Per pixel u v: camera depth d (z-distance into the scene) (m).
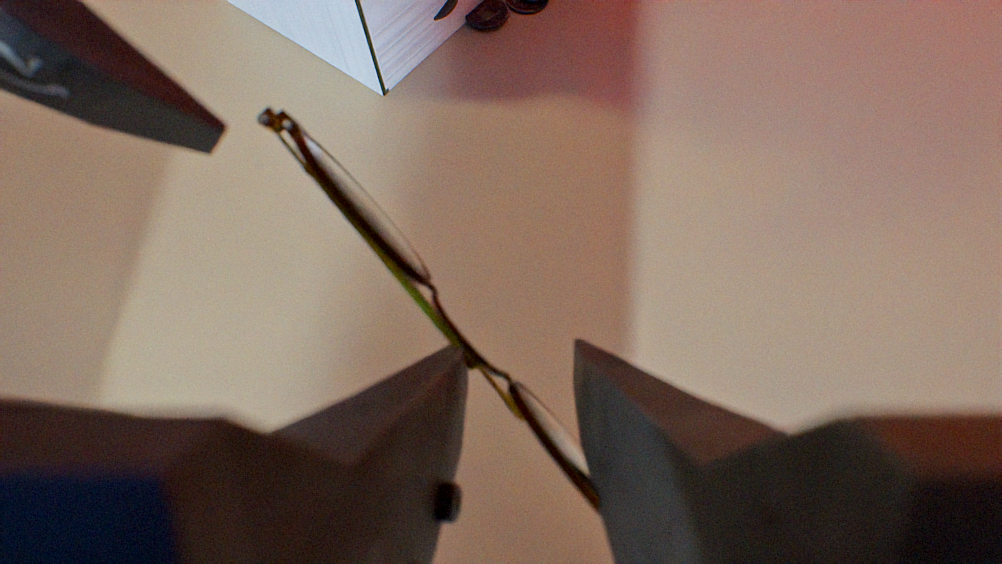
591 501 0.086
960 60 0.305
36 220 0.270
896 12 0.323
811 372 0.228
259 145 0.288
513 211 0.267
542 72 0.307
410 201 0.270
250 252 0.259
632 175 0.275
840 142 0.281
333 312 0.245
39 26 0.059
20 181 0.281
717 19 0.324
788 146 0.281
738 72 0.304
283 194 0.274
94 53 0.063
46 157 0.287
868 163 0.275
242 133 0.292
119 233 0.266
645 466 0.065
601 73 0.306
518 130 0.289
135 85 0.066
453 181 0.275
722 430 0.059
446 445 0.086
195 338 0.241
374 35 0.269
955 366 0.228
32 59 0.064
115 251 0.261
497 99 0.299
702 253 0.254
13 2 0.057
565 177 0.275
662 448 0.059
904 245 0.254
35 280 0.255
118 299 0.250
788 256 0.253
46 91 0.071
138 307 0.248
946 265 0.249
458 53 0.315
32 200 0.275
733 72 0.304
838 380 0.227
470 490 0.211
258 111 0.299
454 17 0.314
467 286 0.249
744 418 0.062
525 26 0.324
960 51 0.308
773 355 0.232
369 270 0.254
